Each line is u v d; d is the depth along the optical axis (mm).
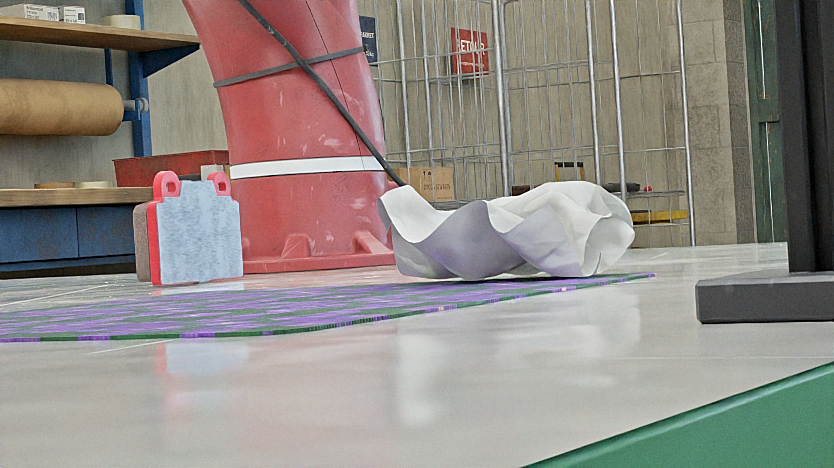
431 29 6373
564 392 293
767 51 8454
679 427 252
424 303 628
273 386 339
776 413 290
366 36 5886
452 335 460
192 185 1143
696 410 261
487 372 341
